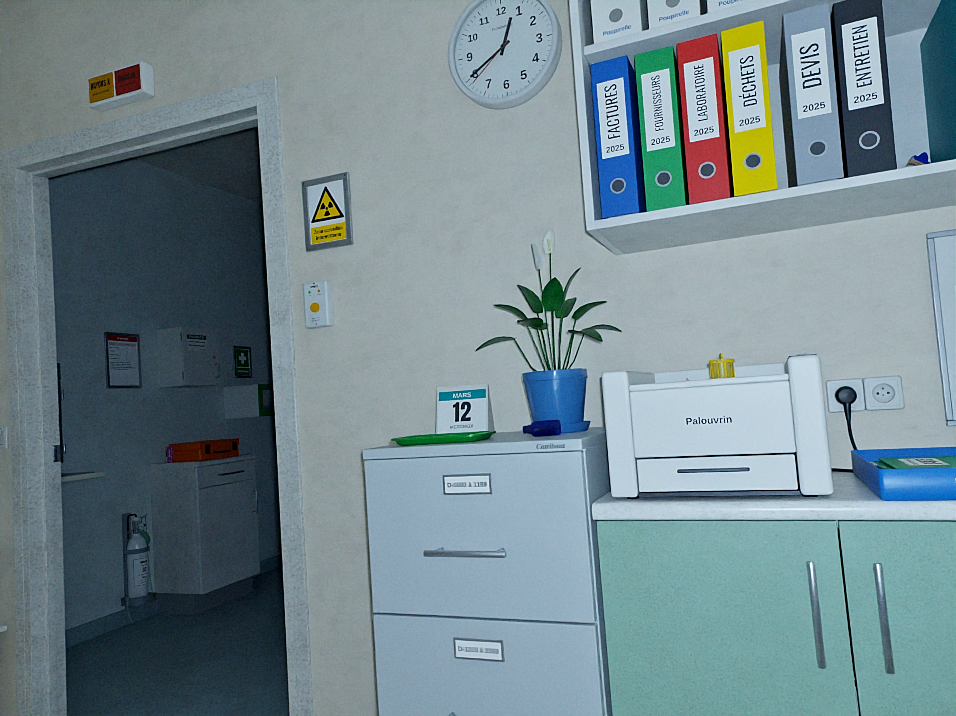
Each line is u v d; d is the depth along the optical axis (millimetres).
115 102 2357
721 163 1372
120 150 2440
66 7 2491
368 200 2026
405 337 1970
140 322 4356
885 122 1274
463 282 1909
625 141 1435
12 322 2541
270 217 2137
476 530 1391
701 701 1249
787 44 1328
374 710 1977
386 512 1466
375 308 2008
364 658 1993
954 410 1479
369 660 1987
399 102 1995
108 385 4099
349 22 2063
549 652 1330
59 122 2494
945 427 1492
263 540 5201
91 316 4050
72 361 3918
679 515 1250
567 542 1322
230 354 5048
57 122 2497
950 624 1117
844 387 1533
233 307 5119
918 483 1122
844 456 1559
